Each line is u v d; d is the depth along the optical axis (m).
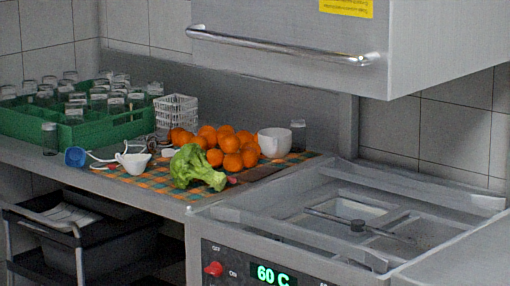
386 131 3.414
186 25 3.937
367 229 3.041
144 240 3.990
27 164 3.545
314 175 3.424
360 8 2.483
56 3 4.104
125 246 3.921
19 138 3.744
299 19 2.618
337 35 2.548
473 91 3.161
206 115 3.947
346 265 2.664
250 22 2.732
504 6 2.819
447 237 3.060
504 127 3.116
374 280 2.598
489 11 2.765
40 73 4.107
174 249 4.097
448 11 2.616
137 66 4.153
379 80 2.492
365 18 2.481
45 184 4.224
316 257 2.715
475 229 2.887
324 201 3.490
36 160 3.504
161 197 3.121
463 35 2.690
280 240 3.082
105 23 4.252
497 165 3.160
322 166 3.421
